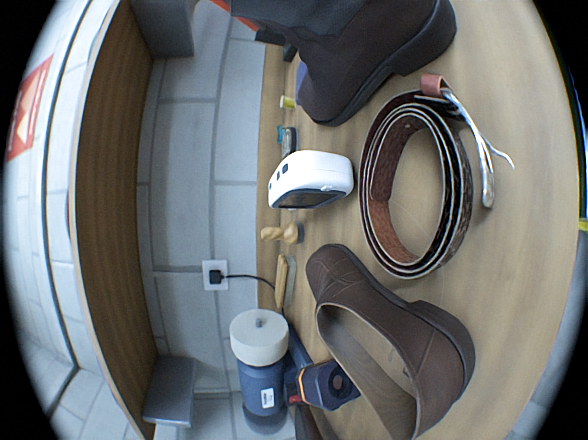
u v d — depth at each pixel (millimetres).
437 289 125
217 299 558
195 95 475
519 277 52
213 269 535
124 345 269
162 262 477
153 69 397
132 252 392
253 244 591
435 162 129
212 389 560
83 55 214
